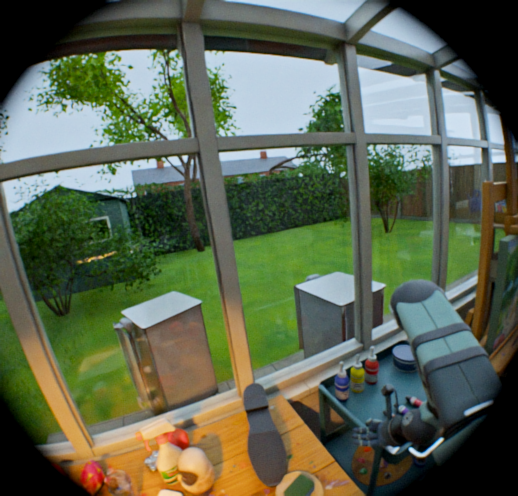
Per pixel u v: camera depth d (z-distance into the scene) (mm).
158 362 1597
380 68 1137
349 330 1534
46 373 684
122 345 1605
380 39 940
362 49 955
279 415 853
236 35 797
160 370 1609
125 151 686
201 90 731
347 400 867
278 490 582
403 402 805
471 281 1621
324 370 1114
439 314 316
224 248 840
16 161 582
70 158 635
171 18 651
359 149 990
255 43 876
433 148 1252
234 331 904
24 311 640
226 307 880
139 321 1605
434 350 278
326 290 1690
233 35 794
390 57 1027
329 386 944
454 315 302
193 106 733
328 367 1122
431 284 371
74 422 734
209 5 679
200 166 786
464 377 230
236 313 896
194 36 694
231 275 865
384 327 1298
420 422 419
